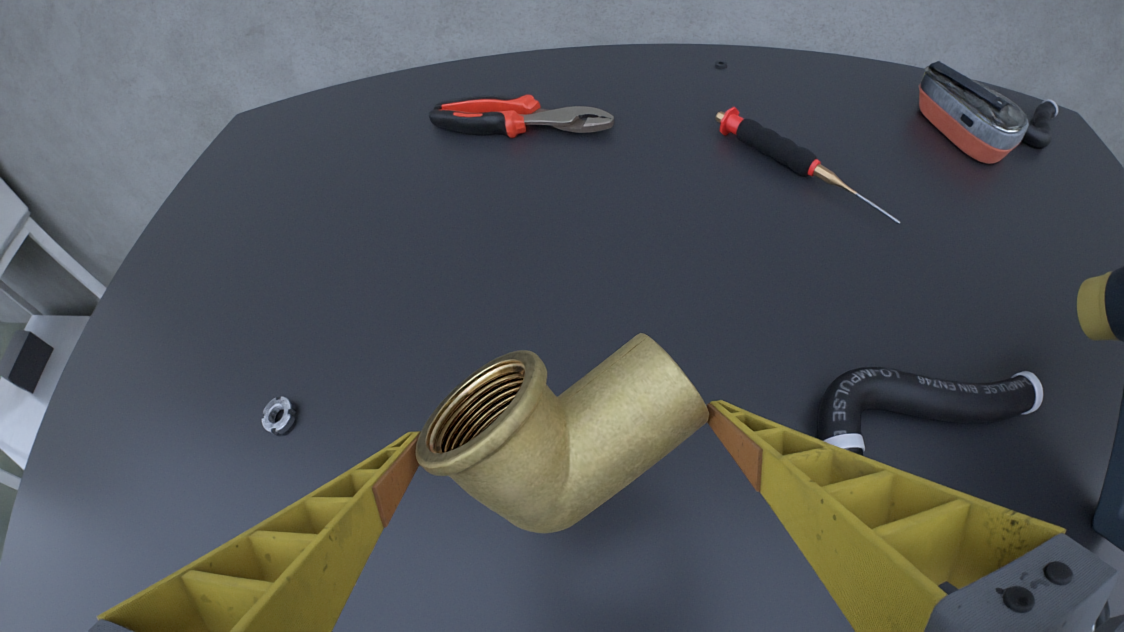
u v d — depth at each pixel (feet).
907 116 1.216
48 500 0.842
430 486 0.786
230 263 1.242
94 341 1.189
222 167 1.649
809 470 0.275
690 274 0.963
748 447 0.320
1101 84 1.142
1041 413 0.645
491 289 1.014
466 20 1.772
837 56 1.472
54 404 1.058
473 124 1.329
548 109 1.405
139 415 0.968
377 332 0.995
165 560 0.735
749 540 0.661
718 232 1.019
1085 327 0.589
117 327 1.199
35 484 0.879
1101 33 0.930
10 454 3.427
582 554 0.691
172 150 2.442
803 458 0.274
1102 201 0.913
